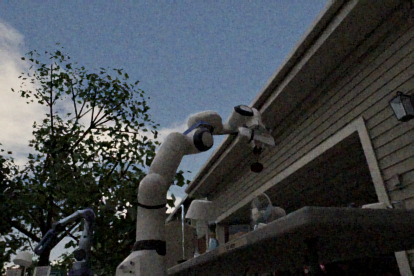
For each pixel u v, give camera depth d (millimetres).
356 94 3524
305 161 4305
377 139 3203
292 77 3997
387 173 3047
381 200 3045
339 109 3789
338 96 3820
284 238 800
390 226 721
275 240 825
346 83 3699
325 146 3923
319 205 6812
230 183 7043
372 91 3307
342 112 3727
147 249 1125
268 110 4724
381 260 5799
